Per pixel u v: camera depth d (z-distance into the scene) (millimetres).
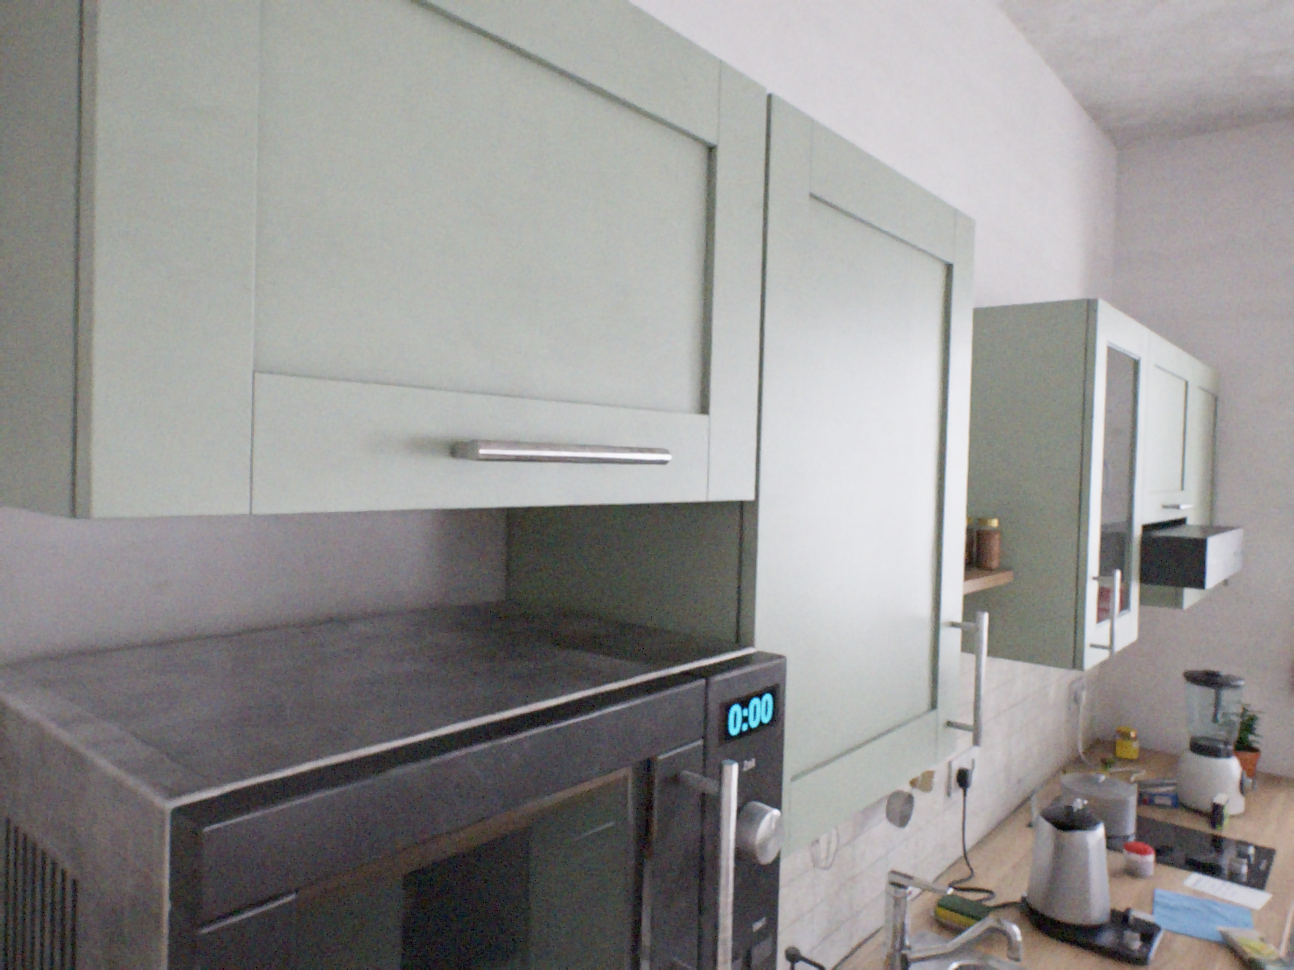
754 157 756
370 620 809
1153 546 1983
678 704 612
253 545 778
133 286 388
